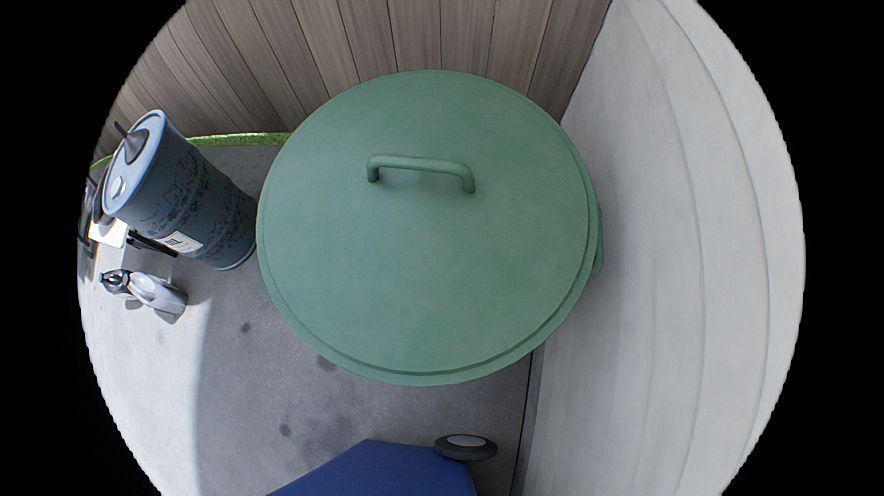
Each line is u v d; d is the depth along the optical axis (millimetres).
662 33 370
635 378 440
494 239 431
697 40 270
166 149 644
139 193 594
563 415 709
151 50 626
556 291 428
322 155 480
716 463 198
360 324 415
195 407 1029
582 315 711
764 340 192
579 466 538
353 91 531
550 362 886
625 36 519
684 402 307
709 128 301
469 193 439
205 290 1166
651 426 356
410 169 400
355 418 1039
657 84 428
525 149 477
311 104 1133
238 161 1332
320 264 433
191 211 817
